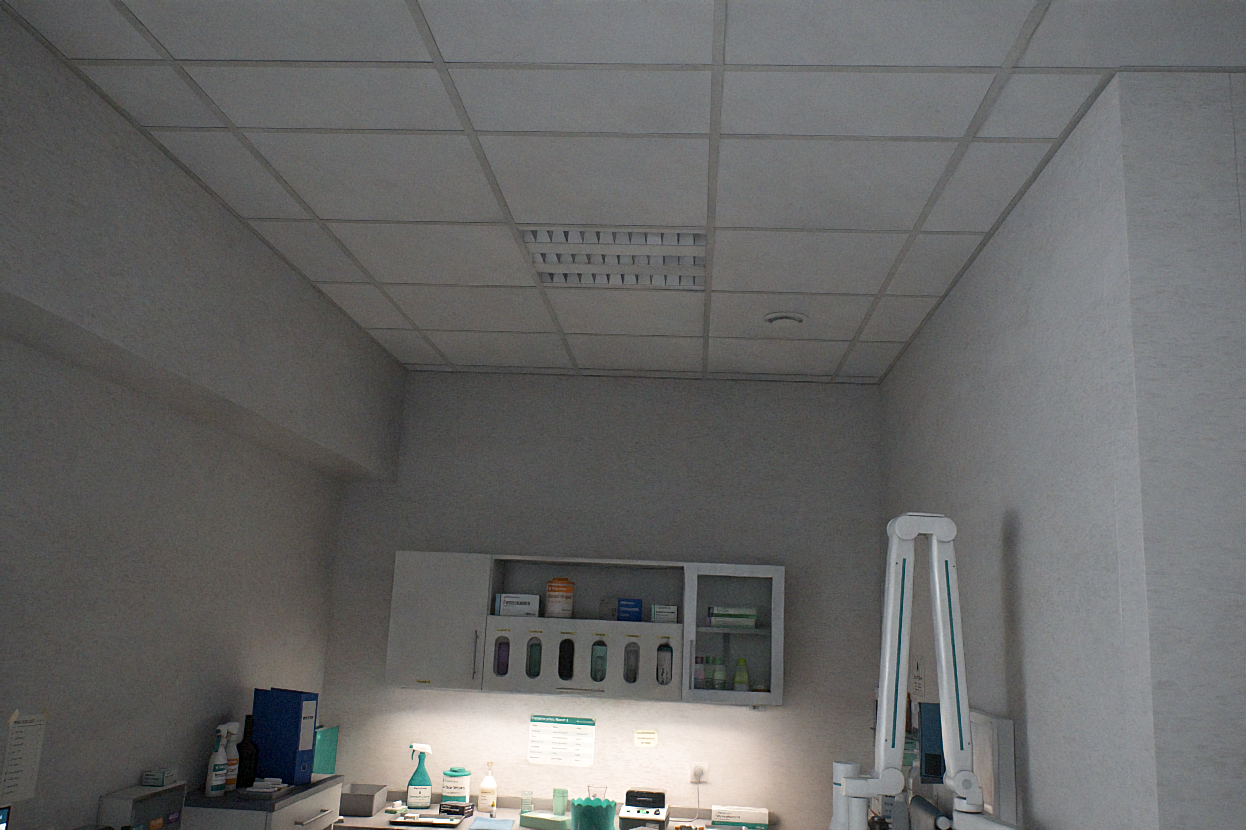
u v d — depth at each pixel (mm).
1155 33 2047
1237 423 2020
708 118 2468
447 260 3528
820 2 1996
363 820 4258
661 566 4639
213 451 3685
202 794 3536
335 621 4903
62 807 2861
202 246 3014
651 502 4927
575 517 4935
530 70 2289
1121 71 2180
